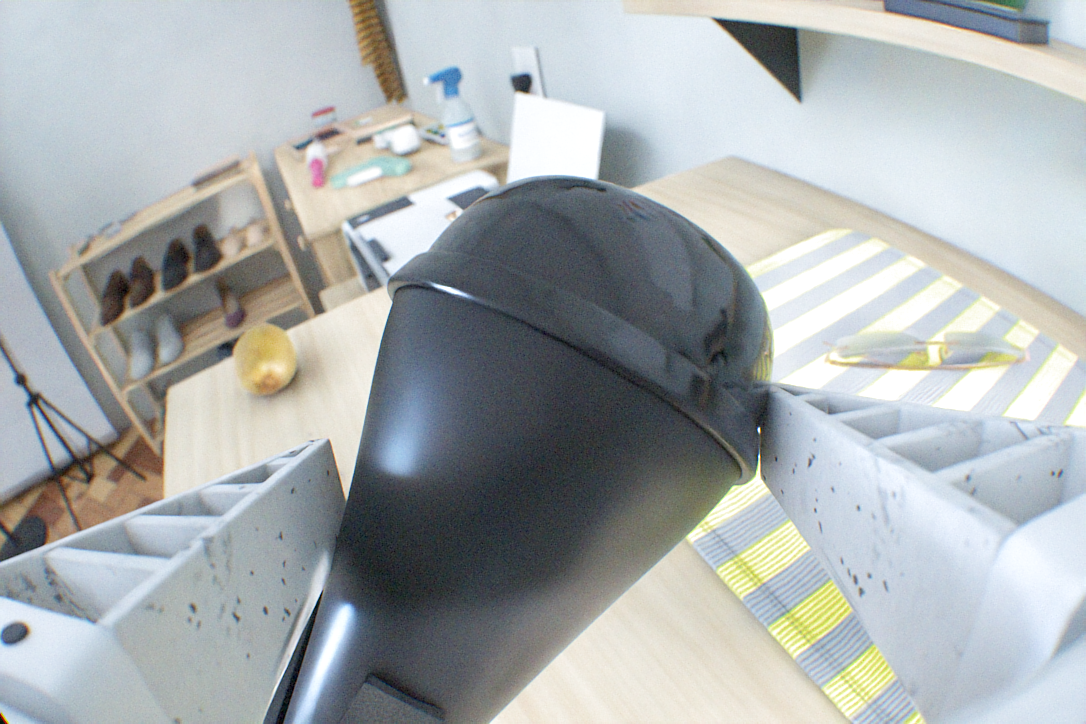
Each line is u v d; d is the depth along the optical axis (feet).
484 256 0.296
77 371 5.599
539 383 0.265
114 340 5.626
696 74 2.006
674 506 0.290
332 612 0.298
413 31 4.547
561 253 0.282
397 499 0.287
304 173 4.417
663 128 2.349
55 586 0.181
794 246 1.413
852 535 0.233
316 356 1.408
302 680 0.300
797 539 0.769
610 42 2.361
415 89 5.207
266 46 5.251
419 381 0.290
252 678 0.204
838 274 1.281
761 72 1.721
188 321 6.141
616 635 0.724
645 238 0.288
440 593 0.274
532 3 2.739
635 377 0.258
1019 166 1.043
